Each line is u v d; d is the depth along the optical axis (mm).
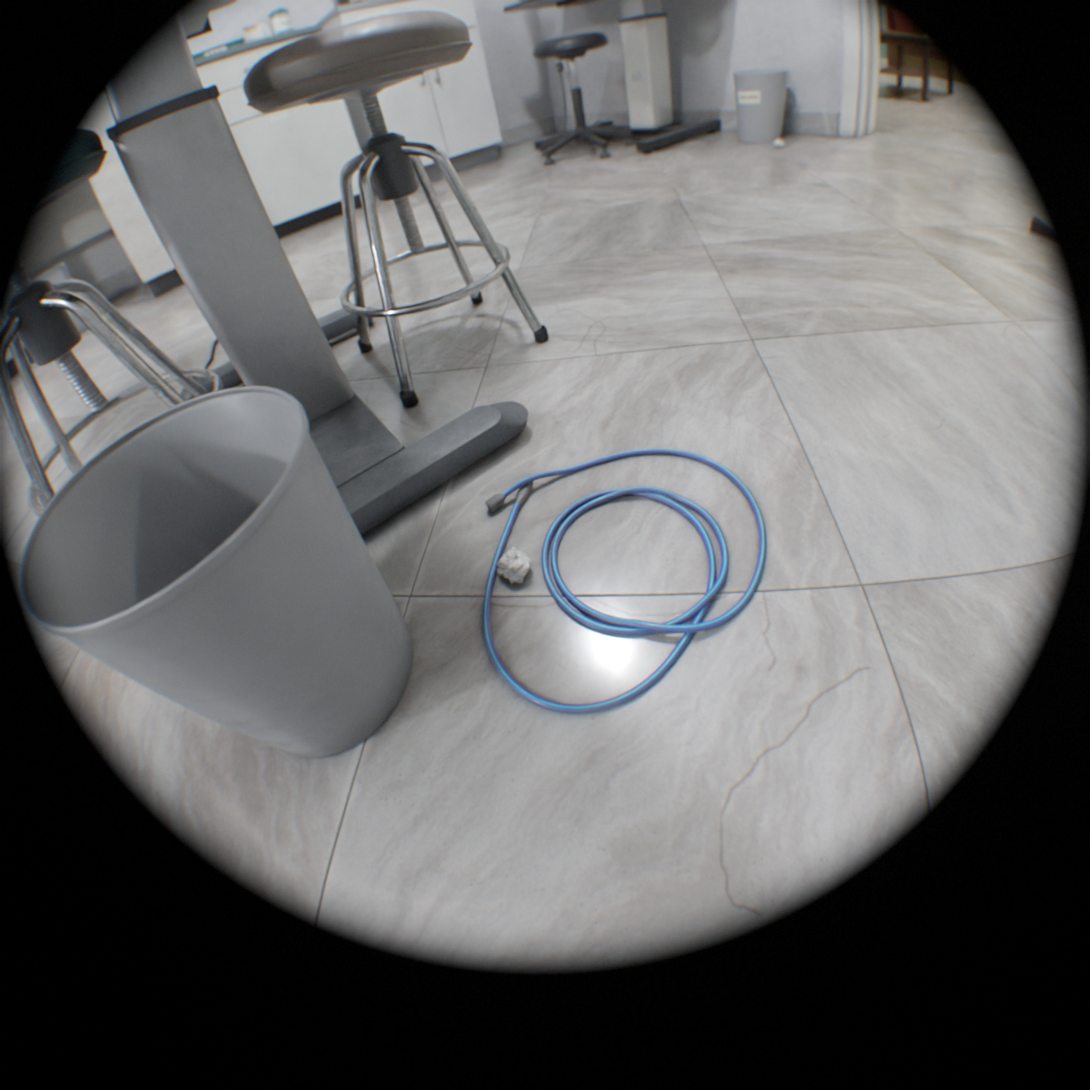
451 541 556
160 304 1702
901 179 1311
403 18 526
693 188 1508
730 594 444
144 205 487
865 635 386
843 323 760
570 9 2542
